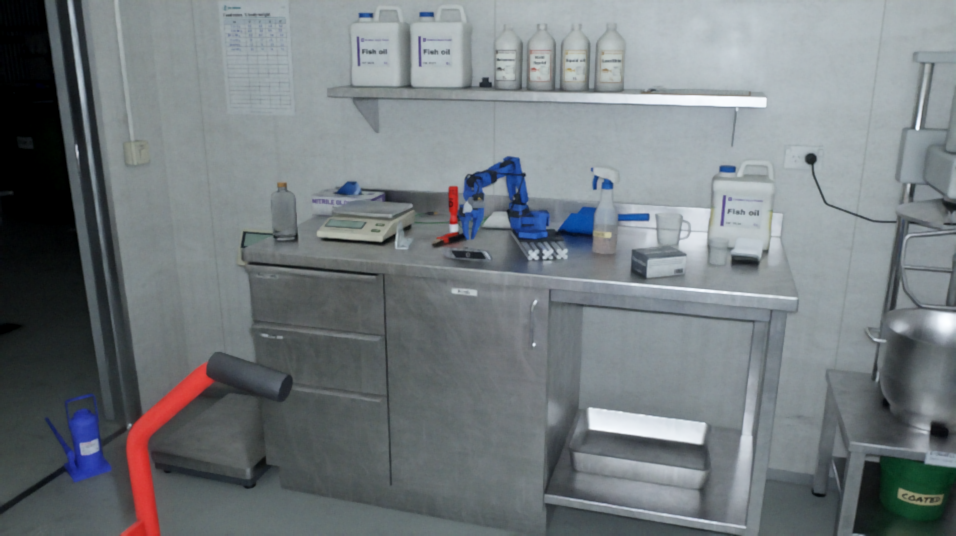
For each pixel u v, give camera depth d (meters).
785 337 2.619
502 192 2.775
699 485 2.344
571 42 2.401
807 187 2.469
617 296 2.103
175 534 2.464
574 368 2.716
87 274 3.002
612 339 2.805
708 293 1.990
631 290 2.048
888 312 2.296
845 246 2.483
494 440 2.331
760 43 2.394
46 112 6.585
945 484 2.218
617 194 2.655
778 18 2.360
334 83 2.850
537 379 2.233
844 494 2.166
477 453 2.362
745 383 2.704
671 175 2.584
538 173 2.717
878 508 2.329
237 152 3.051
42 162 6.513
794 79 2.394
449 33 2.485
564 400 2.561
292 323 2.431
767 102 2.435
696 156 2.544
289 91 2.909
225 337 3.319
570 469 2.470
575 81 2.429
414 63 2.549
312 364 2.451
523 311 2.188
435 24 2.493
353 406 2.449
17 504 2.615
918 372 2.099
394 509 2.601
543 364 2.215
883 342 2.185
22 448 2.978
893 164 2.376
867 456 2.647
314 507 2.612
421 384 2.353
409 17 2.699
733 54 2.426
